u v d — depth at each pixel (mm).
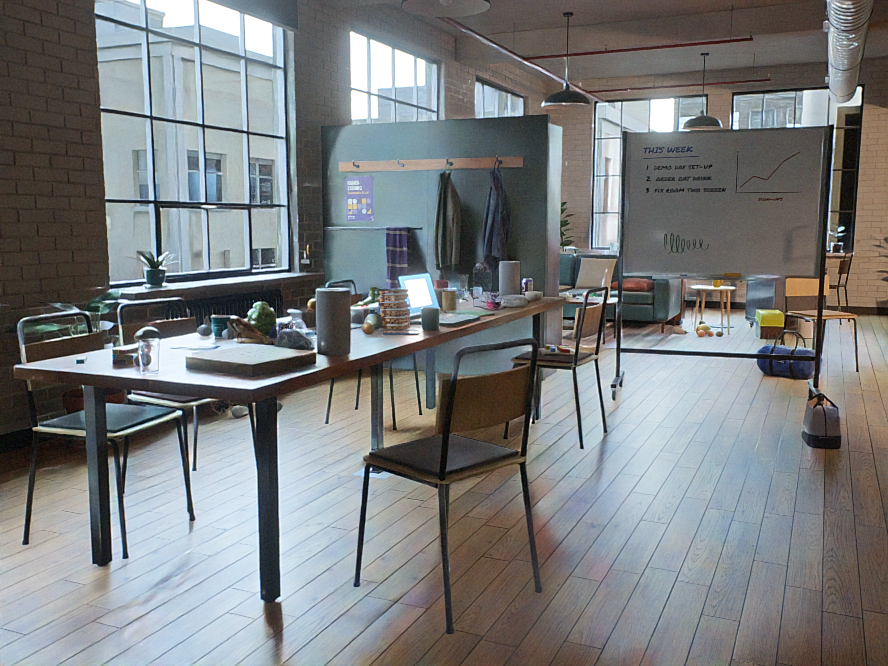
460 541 3264
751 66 11388
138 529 3398
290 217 6915
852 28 6492
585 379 6595
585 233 12622
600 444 4680
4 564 3064
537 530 3381
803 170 5505
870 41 9874
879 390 6195
